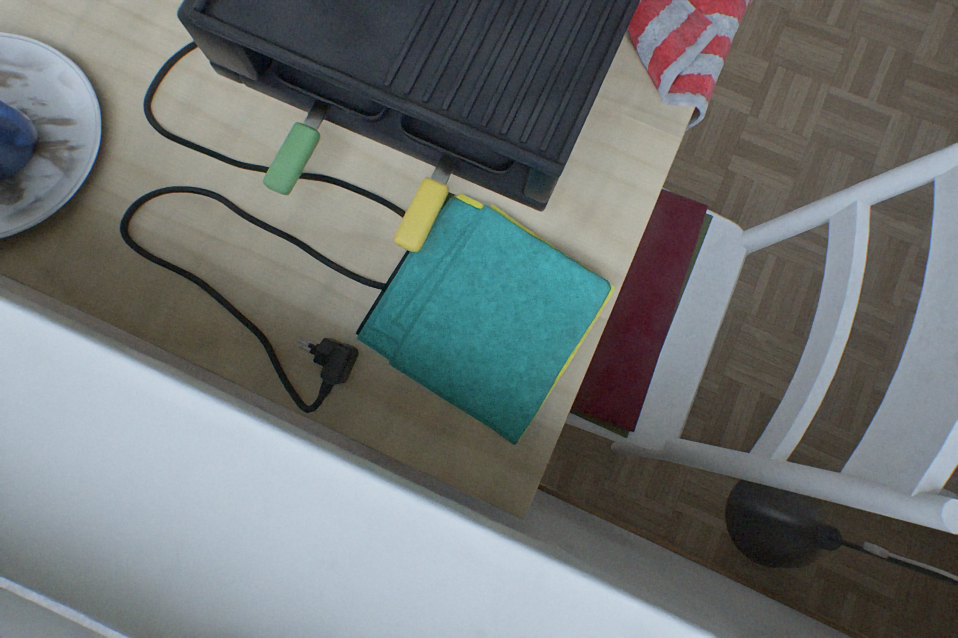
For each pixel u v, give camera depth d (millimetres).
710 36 505
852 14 1375
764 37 1363
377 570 244
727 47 520
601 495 1163
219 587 242
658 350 761
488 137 390
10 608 229
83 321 525
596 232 483
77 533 246
